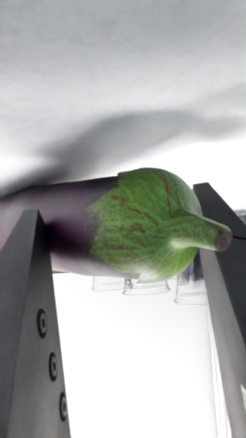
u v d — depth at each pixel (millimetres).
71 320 865
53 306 117
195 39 53
